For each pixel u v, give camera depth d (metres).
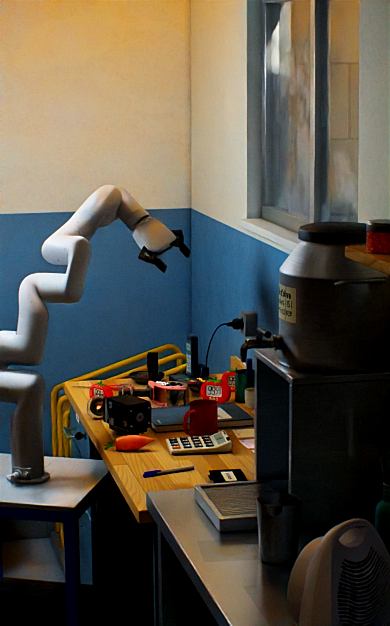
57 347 5.349
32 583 4.118
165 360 5.211
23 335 3.867
